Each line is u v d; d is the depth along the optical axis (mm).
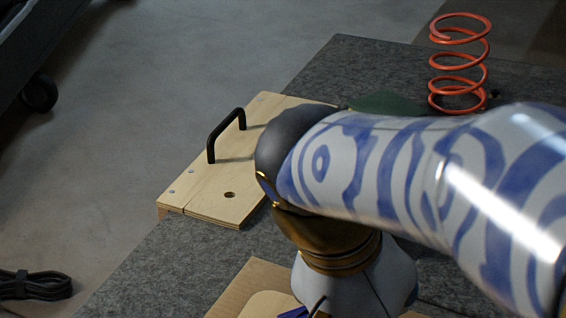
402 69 1415
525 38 2985
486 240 355
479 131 382
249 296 1046
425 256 1057
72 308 2241
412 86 1371
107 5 3677
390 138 462
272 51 3162
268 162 596
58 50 3410
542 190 338
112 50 3346
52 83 2985
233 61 3145
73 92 3130
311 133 551
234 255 1115
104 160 2758
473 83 1320
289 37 3228
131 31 3452
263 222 1159
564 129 361
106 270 2340
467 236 368
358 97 1368
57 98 3013
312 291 689
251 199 1187
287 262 1091
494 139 373
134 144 2806
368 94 1311
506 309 356
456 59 1413
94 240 2448
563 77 1328
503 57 2908
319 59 1478
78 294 2280
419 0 3315
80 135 2895
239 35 3296
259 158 606
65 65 3303
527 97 1302
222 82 3038
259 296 1027
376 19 3243
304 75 1444
